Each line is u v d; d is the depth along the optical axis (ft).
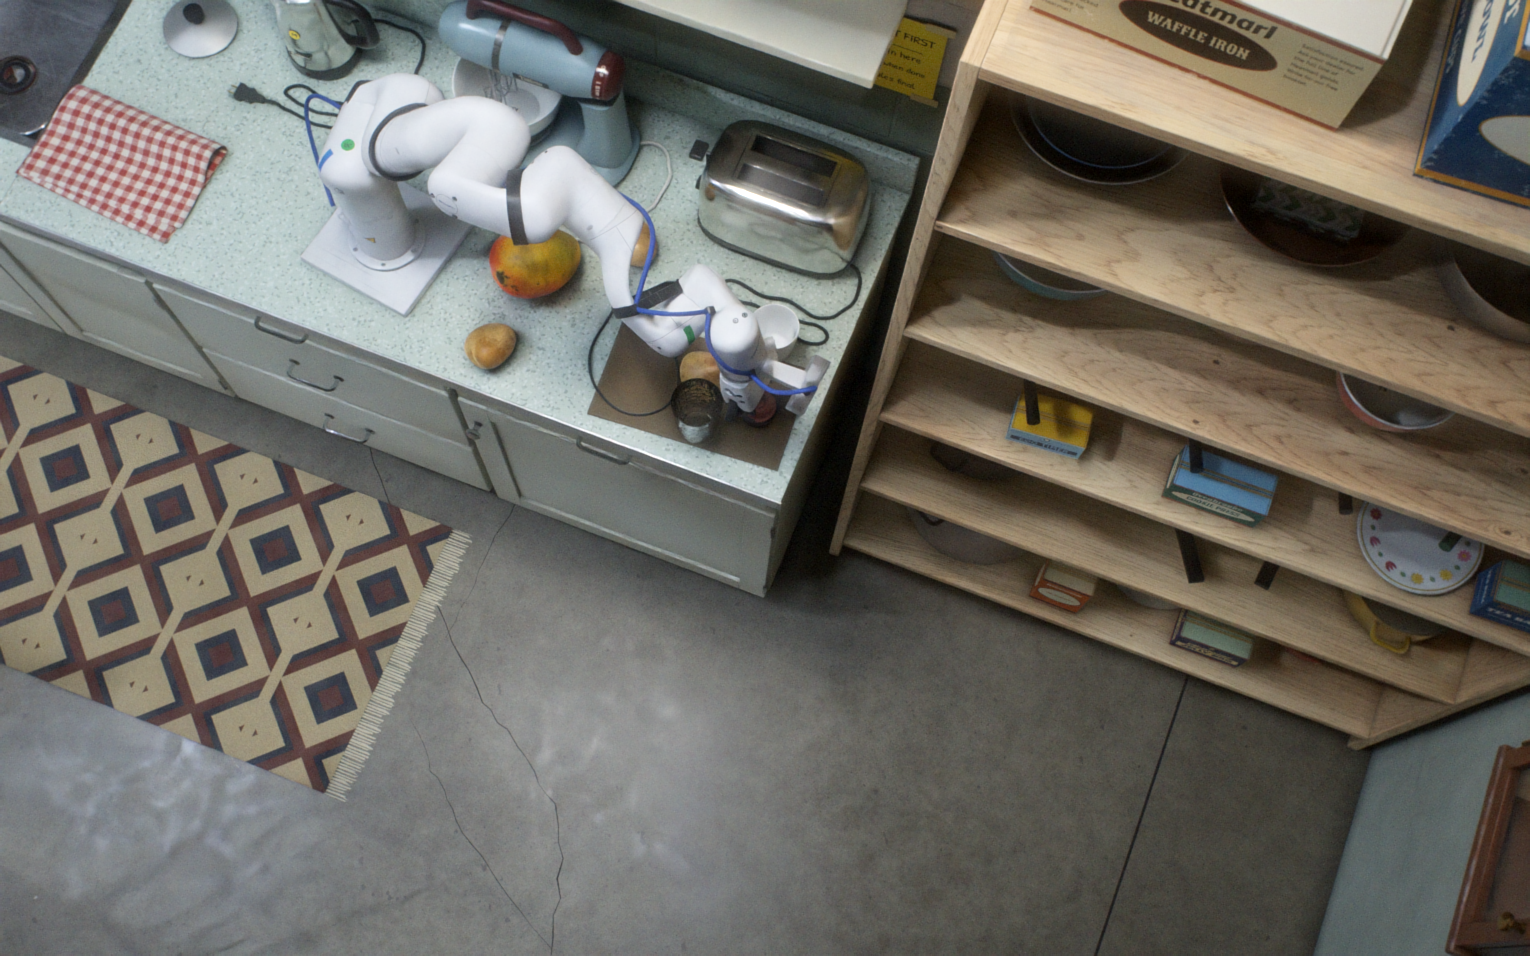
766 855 10.982
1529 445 7.543
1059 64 5.529
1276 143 5.448
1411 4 5.619
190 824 10.996
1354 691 10.975
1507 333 6.451
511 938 10.798
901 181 9.101
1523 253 5.347
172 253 9.044
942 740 11.232
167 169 9.159
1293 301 6.529
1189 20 5.268
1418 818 9.961
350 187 8.081
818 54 7.223
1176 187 6.678
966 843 11.023
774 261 8.991
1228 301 6.526
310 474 11.742
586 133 8.900
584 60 8.294
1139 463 8.742
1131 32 5.449
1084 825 11.069
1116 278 6.550
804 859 10.977
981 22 5.575
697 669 11.361
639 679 11.334
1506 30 4.890
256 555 11.555
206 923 10.802
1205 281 6.551
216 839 10.968
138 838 10.964
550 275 8.718
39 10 10.123
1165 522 8.689
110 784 11.070
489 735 11.203
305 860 10.934
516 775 11.123
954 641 11.444
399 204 8.570
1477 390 6.423
